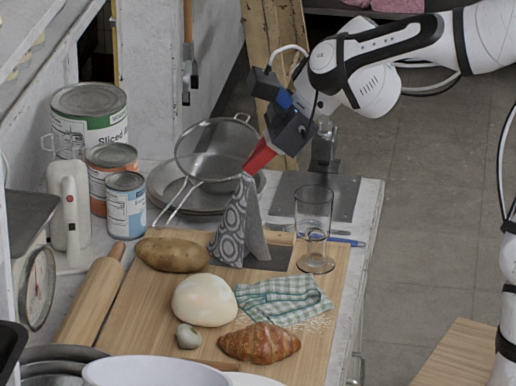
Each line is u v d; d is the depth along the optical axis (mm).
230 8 5173
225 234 2755
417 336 4002
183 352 2527
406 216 4573
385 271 4292
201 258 2719
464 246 4417
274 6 4404
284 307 2628
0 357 1972
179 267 2720
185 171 2978
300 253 2813
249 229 2758
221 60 5087
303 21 4845
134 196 2856
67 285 2753
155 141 4436
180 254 2714
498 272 4289
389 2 5475
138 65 4329
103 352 2363
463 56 2366
